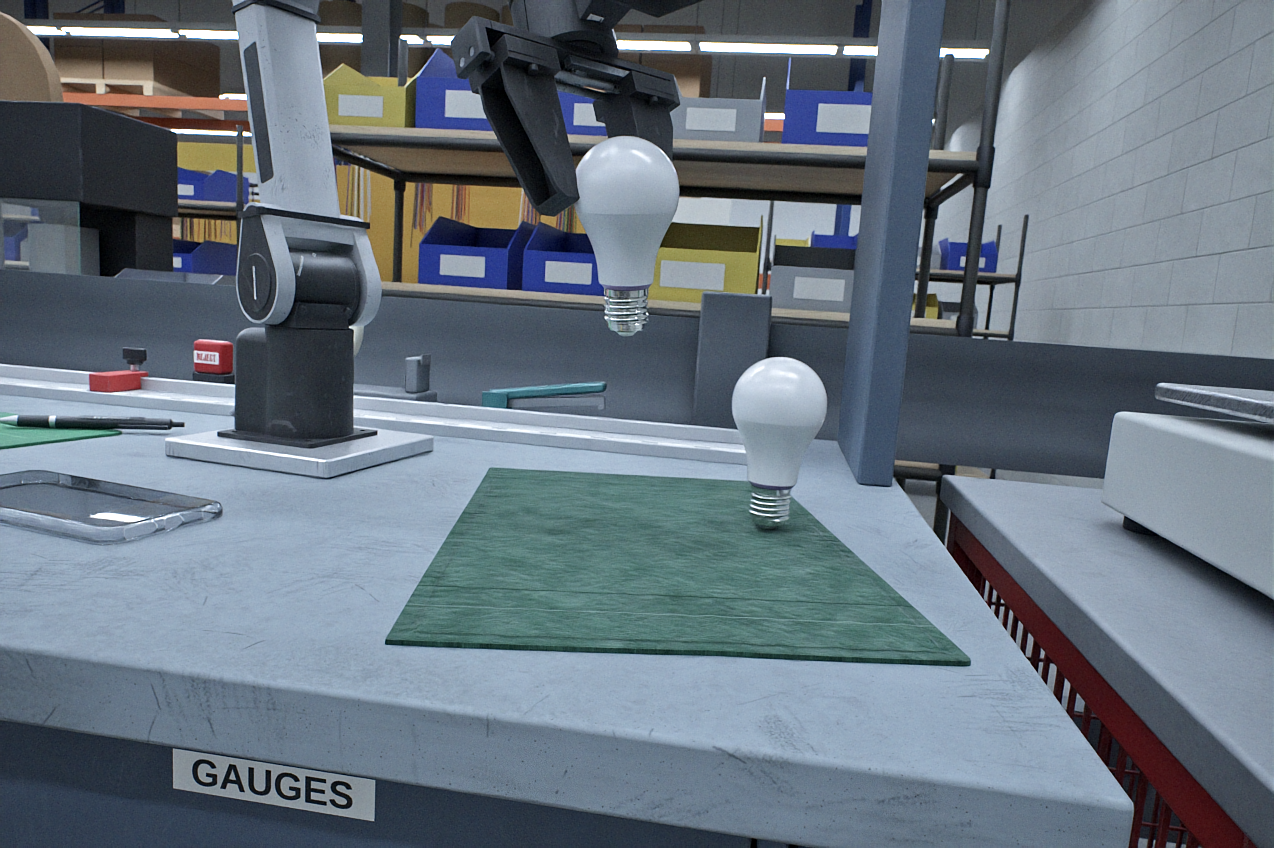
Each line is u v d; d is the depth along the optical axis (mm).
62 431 706
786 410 505
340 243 702
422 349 1305
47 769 363
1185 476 527
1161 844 389
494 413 869
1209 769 308
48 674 308
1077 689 462
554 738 281
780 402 505
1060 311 5247
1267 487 440
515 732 283
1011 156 6750
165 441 646
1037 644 583
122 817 360
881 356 713
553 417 860
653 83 511
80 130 2250
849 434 834
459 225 2140
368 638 336
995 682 336
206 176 4296
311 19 684
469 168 2285
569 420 858
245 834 352
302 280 642
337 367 671
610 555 463
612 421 851
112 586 373
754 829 274
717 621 375
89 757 359
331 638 334
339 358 671
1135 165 4306
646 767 277
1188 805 339
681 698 303
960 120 9373
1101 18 4990
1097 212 4773
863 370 759
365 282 687
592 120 1825
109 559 407
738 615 384
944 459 1192
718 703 301
